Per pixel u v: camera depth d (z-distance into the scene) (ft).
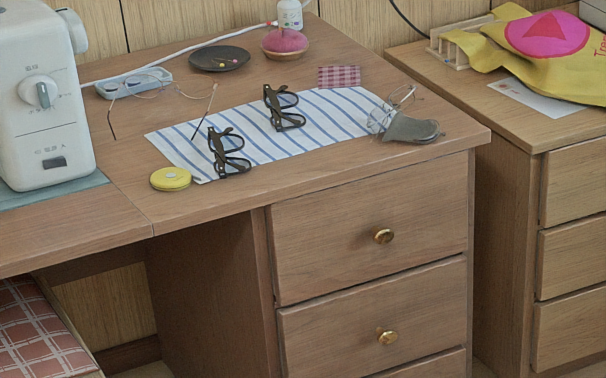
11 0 5.974
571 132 7.257
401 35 8.241
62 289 8.239
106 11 7.289
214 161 6.419
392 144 6.489
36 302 7.112
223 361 7.605
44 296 7.211
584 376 8.572
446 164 6.594
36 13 5.851
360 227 6.588
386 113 6.626
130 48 7.483
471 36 7.841
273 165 6.373
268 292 6.651
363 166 6.351
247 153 6.468
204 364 7.959
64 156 6.181
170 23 7.501
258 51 7.364
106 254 8.022
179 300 7.892
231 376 7.584
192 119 6.769
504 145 7.469
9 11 5.879
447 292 7.129
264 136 6.596
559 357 8.312
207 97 6.954
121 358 8.709
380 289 6.897
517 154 7.390
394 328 7.112
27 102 5.891
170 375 8.742
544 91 7.475
